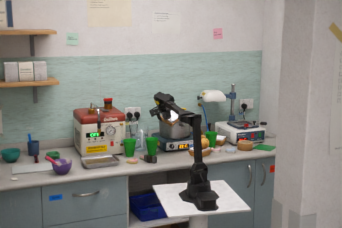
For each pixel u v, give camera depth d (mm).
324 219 1215
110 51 3208
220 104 3605
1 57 2960
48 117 3136
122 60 3246
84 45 3134
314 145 1155
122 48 3235
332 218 1225
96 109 2976
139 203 3254
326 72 1124
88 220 2751
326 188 1197
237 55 3574
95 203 2746
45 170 2730
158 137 3177
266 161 3142
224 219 3110
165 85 3403
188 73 3452
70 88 3151
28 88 3051
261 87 3694
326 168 1184
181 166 2885
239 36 3554
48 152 2977
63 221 2695
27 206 2600
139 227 2908
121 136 3009
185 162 2903
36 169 2739
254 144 3297
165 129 3131
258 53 3639
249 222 3191
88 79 3184
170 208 2443
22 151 3105
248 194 3142
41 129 3135
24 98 3055
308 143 1147
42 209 2636
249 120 3733
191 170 2541
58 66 3093
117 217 2817
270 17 3517
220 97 3366
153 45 3314
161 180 3544
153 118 3420
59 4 3024
